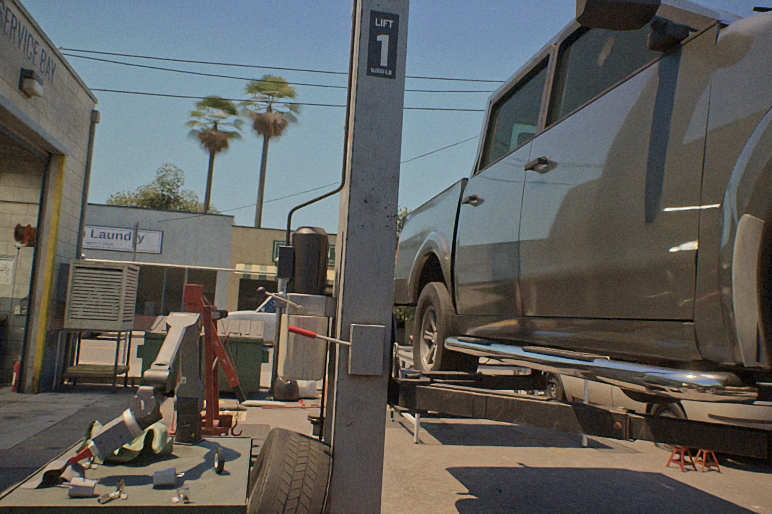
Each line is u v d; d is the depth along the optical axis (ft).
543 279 7.804
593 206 6.702
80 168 28.850
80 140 28.517
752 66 4.661
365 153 8.407
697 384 4.776
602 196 6.545
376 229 8.342
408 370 9.162
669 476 17.283
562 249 7.341
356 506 7.952
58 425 19.382
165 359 4.998
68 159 27.073
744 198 4.426
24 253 28.676
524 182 8.744
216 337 18.052
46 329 25.917
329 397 8.639
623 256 6.093
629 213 6.021
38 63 22.925
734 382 4.718
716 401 4.759
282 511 6.883
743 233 4.422
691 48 5.513
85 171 29.650
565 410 6.675
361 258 8.262
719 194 4.824
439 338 11.975
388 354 8.220
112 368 27.265
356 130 8.410
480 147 11.606
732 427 5.900
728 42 4.996
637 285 5.879
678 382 4.871
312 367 8.138
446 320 11.944
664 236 5.477
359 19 8.595
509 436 22.008
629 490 15.512
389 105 8.541
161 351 5.080
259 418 22.709
